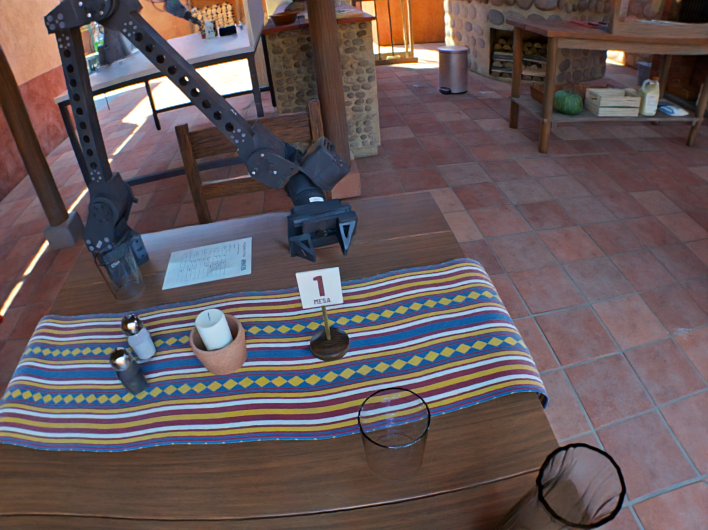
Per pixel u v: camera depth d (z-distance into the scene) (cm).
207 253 87.4
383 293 72.6
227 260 84.7
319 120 116.9
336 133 231.2
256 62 474.6
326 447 51.3
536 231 211.1
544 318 163.8
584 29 242.8
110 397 59.2
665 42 233.1
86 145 68.4
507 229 214.3
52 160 406.4
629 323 154.7
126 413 56.7
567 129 319.0
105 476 48.4
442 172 269.9
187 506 45.4
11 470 48.3
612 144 293.3
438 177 264.7
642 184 241.9
